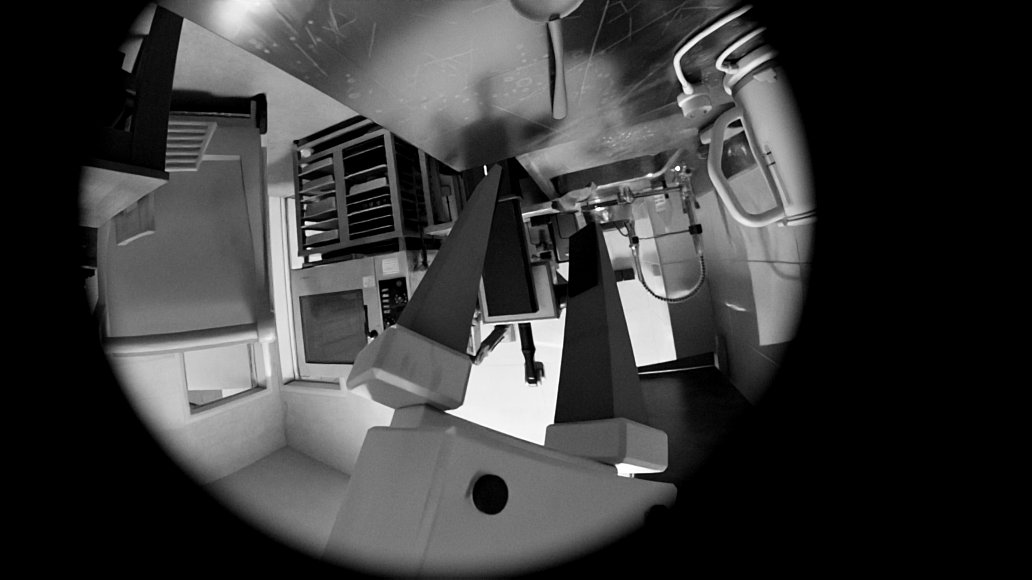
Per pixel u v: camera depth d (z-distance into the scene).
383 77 0.328
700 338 1.304
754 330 0.895
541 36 0.296
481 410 2.302
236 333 1.306
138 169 0.683
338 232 2.076
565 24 0.282
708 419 0.855
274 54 0.266
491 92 0.389
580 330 0.116
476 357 1.579
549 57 0.332
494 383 2.281
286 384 3.154
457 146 0.546
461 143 0.535
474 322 1.518
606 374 0.095
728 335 1.138
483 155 0.609
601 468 0.077
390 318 1.775
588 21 0.280
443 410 0.070
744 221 0.378
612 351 0.099
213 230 1.458
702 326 1.307
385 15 0.246
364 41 0.272
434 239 2.289
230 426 2.614
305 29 0.245
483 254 0.098
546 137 0.563
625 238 2.030
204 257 1.413
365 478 0.073
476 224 0.105
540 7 0.249
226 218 1.497
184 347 1.214
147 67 0.727
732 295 1.061
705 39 0.315
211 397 3.757
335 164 2.112
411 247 2.674
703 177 1.090
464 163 0.640
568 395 0.105
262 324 1.343
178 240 1.374
